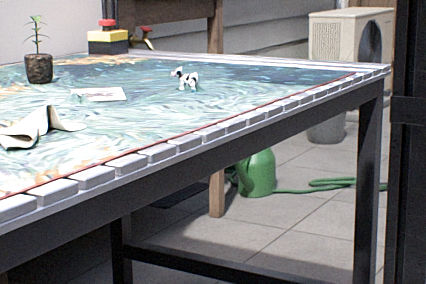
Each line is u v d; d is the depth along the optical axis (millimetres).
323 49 4514
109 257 2434
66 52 1749
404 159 697
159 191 856
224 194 3090
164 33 3376
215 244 2537
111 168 759
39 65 1286
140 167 801
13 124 967
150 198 842
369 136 1532
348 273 2288
